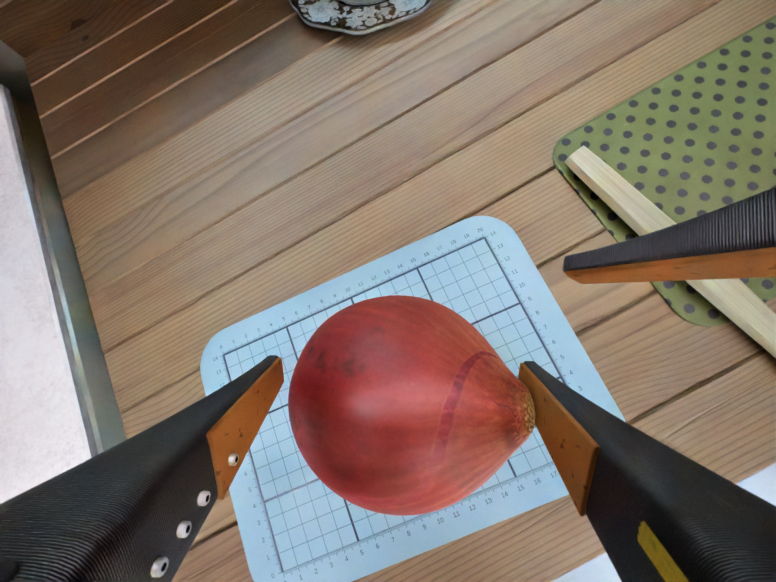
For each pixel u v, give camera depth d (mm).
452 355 90
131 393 249
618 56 249
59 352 261
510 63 262
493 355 98
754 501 51
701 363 196
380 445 83
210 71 309
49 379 257
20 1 319
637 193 212
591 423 72
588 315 212
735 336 197
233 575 210
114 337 262
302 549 205
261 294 250
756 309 188
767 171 213
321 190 262
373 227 248
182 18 331
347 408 86
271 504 214
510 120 252
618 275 72
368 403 85
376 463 84
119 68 329
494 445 85
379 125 268
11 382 262
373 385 86
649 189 222
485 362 93
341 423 87
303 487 213
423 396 84
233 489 220
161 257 272
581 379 202
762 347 194
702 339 199
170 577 59
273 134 282
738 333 197
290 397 107
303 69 293
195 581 213
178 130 299
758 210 53
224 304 253
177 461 61
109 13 350
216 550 215
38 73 346
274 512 213
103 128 316
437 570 194
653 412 195
